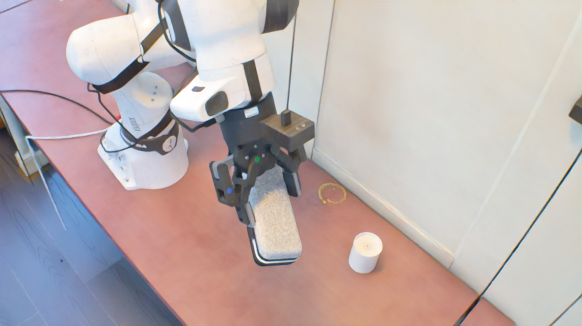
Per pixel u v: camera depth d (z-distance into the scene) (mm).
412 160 983
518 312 957
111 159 1158
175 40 640
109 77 888
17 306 1676
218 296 971
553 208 782
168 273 993
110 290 1762
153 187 1122
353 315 968
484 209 896
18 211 1938
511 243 886
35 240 1861
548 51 667
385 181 1074
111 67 873
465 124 844
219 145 1226
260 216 694
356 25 911
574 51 632
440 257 1054
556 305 873
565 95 673
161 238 1045
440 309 988
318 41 995
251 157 666
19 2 1583
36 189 2017
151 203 1100
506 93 754
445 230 1012
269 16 676
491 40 727
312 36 1000
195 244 1043
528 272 888
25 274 1762
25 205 1960
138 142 1033
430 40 809
